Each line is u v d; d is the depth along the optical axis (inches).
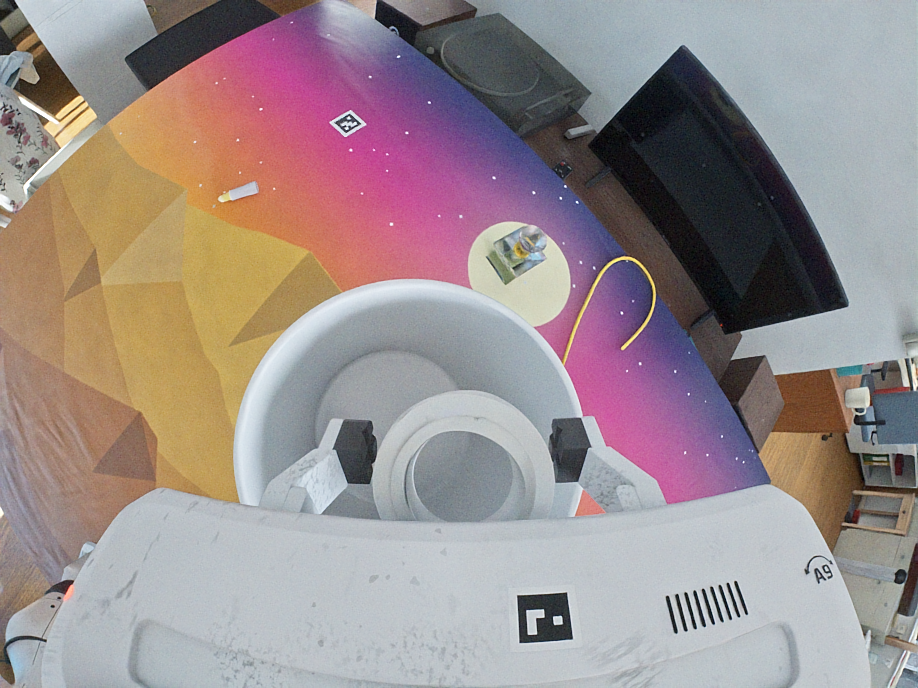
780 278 27.58
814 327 34.34
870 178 19.02
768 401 36.63
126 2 19.01
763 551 2.37
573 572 2.56
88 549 12.22
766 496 2.89
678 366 24.83
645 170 32.93
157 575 2.20
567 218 23.91
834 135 19.91
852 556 69.27
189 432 15.91
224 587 2.28
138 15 21.92
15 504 10.79
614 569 2.54
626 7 26.97
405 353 19.46
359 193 20.30
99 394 14.42
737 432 26.04
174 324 16.41
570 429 4.58
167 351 16.11
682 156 28.43
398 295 9.49
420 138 21.91
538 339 9.60
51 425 12.92
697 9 21.85
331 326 9.89
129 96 31.04
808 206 26.99
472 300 9.47
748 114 26.28
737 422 26.18
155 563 2.30
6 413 11.57
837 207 24.01
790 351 39.68
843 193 22.56
